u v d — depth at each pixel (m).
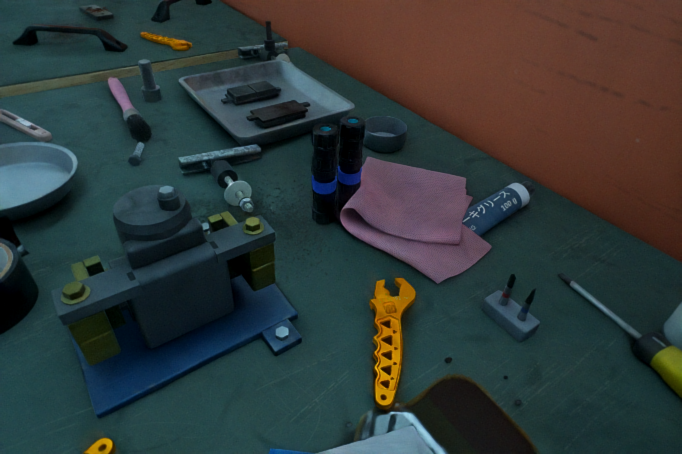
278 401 0.374
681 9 0.462
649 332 0.418
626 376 0.408
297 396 0.378
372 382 0.391
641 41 0.498
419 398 0.380
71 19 1.109
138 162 0.631
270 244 0.400
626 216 0.576
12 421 0.355
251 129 0.727
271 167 0.647
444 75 0.738
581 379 0.403
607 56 0.530
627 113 0.534
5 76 0.839
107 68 0.893
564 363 0.415
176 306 0.377
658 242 0.555
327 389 0.384
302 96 0.832
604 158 0.573
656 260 0.529
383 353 0.406
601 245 0.545
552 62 0.585
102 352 0.356
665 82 0.493
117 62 0.919
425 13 0.727
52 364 0.393
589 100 0.564
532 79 0.615
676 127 0.499
